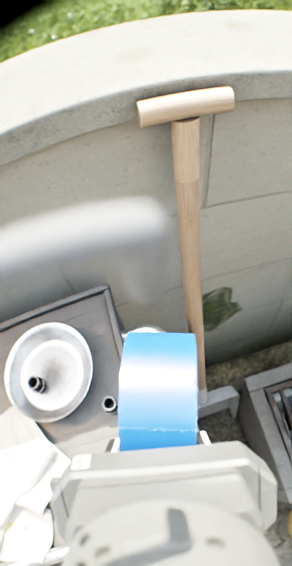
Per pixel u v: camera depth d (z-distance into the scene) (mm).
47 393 535
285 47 350
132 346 249
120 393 229
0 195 359
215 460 190
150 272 62
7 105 277
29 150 311
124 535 107
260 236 726
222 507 154
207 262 753
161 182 481
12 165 328
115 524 113
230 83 335
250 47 340
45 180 379
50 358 549
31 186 376
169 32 337
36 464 500
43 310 563
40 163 349
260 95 365
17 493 479
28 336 529
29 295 596
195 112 332
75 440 536
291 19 383
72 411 545
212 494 164
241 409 1379
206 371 1525
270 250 796
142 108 309
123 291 733
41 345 550
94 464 183
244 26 358
